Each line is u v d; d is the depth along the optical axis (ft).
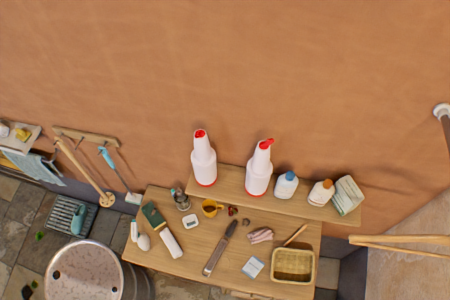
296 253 4.380
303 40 1.996
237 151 3.538
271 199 3.556
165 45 2.347
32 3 2.134
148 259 4.446
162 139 3.712
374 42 1.826
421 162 2.800
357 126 2.625
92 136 3.997
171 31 2.203
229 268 4.358
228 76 2.507
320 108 2.560
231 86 2.607
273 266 4.128
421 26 1.587
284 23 1.914
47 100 3.532
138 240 4.216
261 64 2.300
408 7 1.513
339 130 2.746
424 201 3.469
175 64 2.520
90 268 4.481
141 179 5.091
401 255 3.876
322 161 3.280
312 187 3.625
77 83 3.069
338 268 6.580
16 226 7.244
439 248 2.959
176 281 6.553
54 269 4.446
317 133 2.876
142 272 5.983
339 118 2.603
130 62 2.612
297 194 3.580
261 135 3.143
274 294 4.119
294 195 3.574
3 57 2.894
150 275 6.627
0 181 8.051
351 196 3.085
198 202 4.963
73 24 2.303
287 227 4.686
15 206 7.585
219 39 2.178
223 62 2.379
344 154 3.058
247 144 3.357
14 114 4.143
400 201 3.626
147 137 3.759
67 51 2.631
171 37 2.258
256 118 2.916
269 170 3.152
